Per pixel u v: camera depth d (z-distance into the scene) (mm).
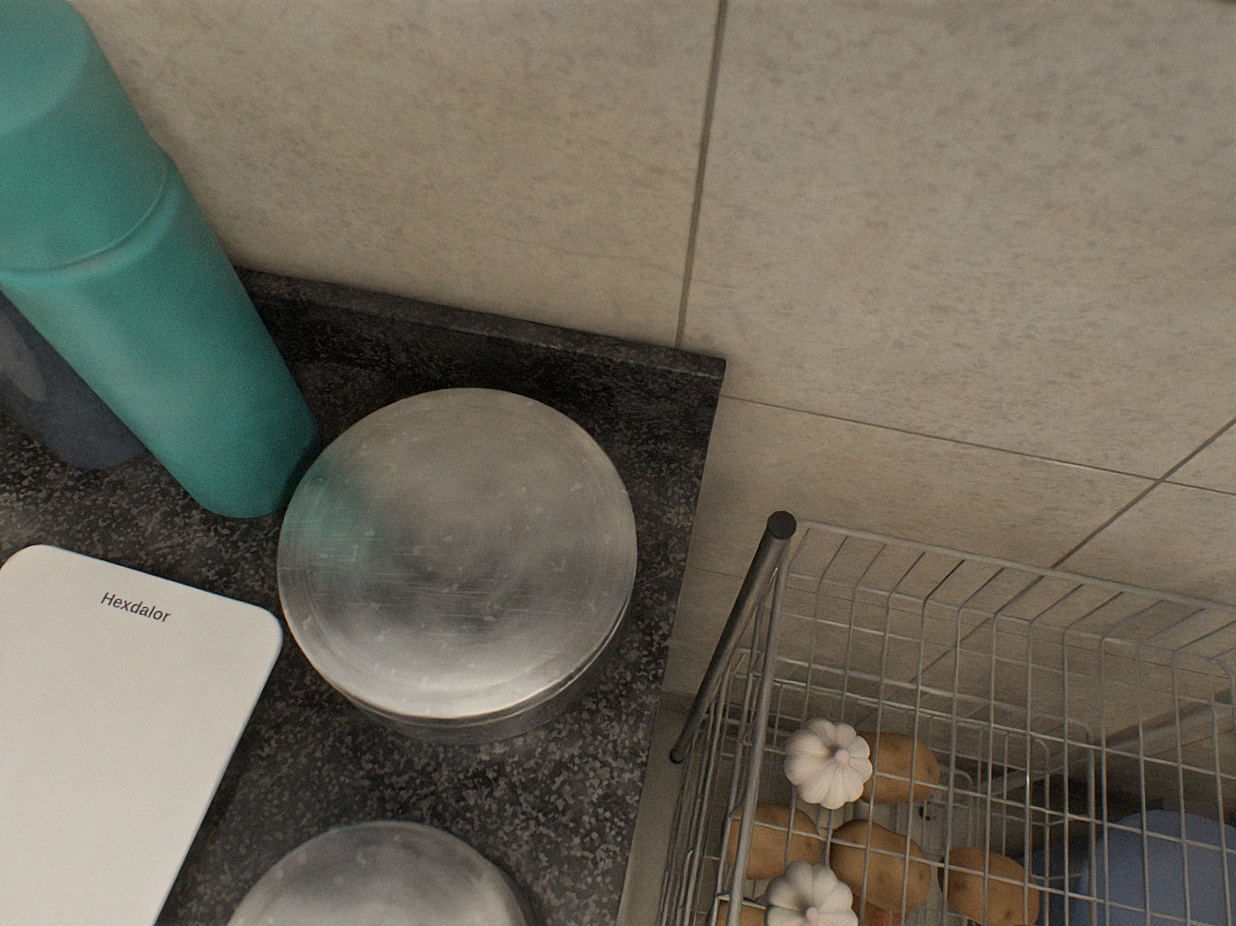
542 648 457
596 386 564
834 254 447
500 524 484
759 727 537
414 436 508
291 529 485
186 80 437
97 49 326
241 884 471
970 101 357
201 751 482
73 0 408
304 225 517
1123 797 1243
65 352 406
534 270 508
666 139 406
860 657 971
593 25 363
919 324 480
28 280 358
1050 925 989
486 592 468
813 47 351
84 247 351
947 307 464
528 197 458
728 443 632
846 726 601
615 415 591
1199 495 565
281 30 398
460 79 401
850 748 586
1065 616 767
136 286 374
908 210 413
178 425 457
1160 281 418
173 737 485
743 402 582
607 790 494
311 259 544
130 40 422
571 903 470
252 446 499
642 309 519
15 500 563
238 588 541
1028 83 345
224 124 458
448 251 510
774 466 646
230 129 460
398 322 548
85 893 452
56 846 461
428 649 455
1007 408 528
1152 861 928
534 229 478
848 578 793
